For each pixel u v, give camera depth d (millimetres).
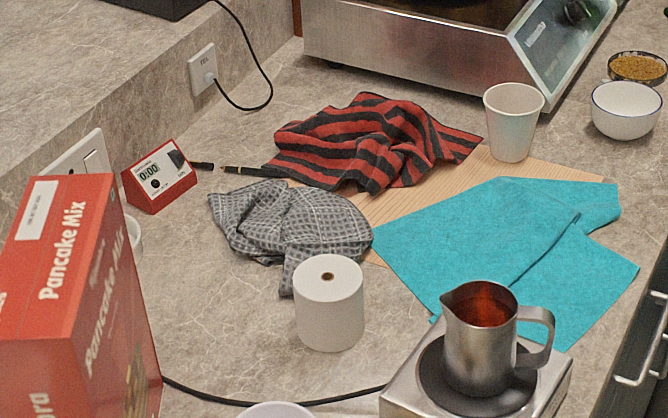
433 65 1410
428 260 1167
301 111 1441
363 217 1226
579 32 1461
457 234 1202
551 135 1365
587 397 998
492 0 1402
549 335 891
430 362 964
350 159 1306
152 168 1263
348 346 1062
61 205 818
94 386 760
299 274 1045
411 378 958
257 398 1016
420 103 1444
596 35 1496
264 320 1105
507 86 1308
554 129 1376
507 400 923
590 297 1106
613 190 1258
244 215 1216
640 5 1653
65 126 1181
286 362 1054
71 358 712
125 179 1257
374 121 1340
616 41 1562
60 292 734
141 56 1307
